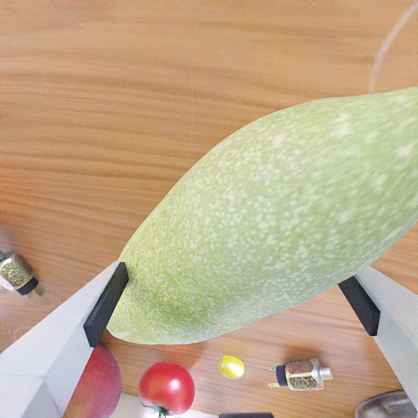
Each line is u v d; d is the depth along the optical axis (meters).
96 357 0.274
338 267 0.056
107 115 0.166
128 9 0.134
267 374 0.292
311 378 0.241
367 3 0.116
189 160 0.172
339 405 0.300
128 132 0.170
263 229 0.056
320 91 0.138
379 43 0.123
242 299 0.071
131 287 0.108
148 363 0.328
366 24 0.120
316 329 0.237
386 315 0.068
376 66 0.128
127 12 0.135
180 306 0.087
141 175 0.185
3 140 0.190
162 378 0.279
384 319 0.069
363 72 0.130
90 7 0.136
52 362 0.062
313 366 0.245
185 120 0.159
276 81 0.139
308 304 0.222
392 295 0.073
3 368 0.062
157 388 0.275
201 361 0.302
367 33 0.122
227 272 0.067
